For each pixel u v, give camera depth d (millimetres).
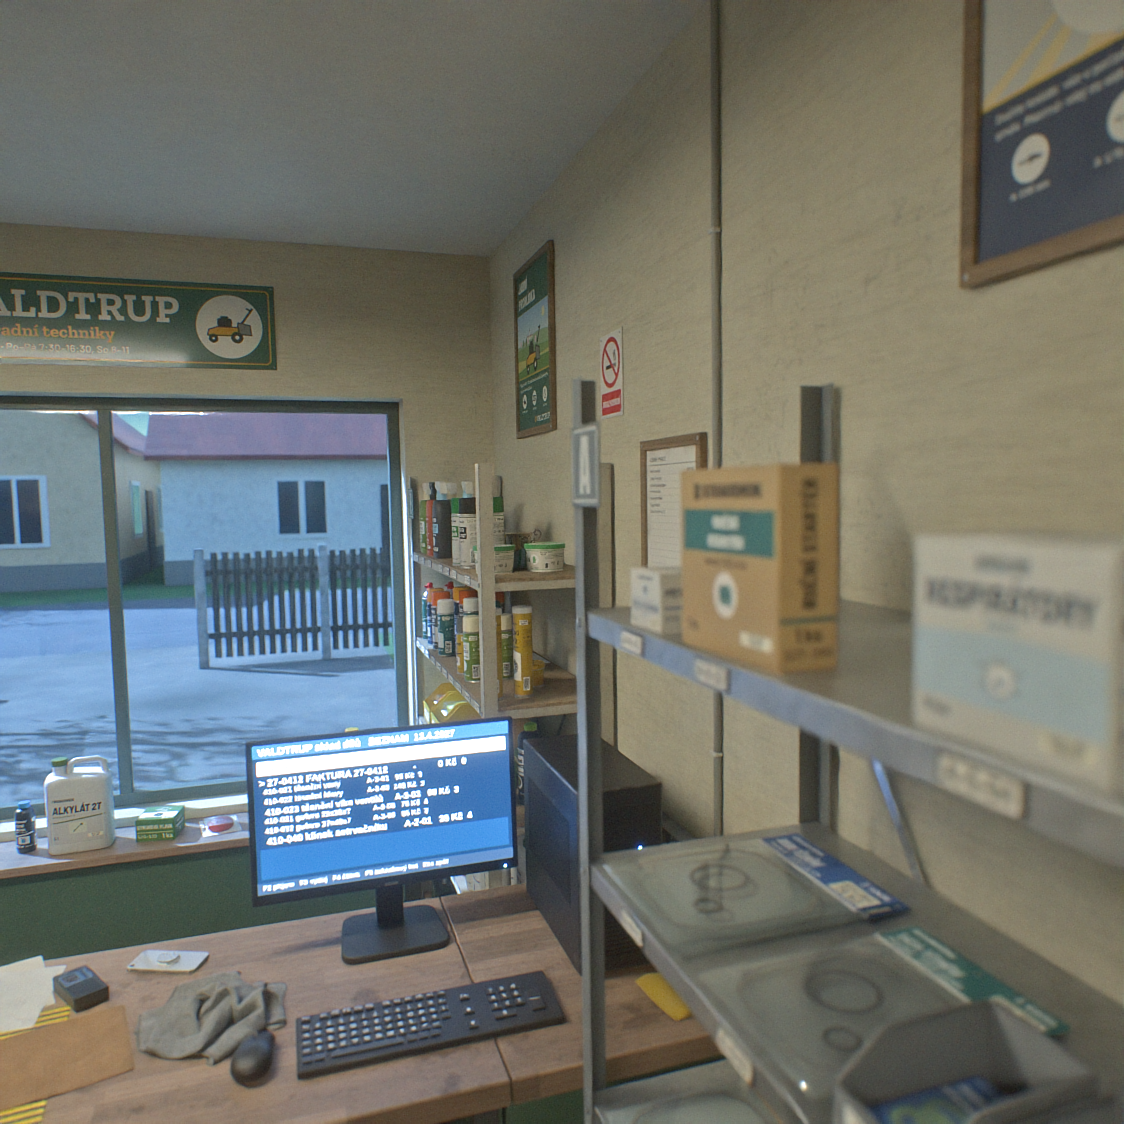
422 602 3135
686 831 1848
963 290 1045
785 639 756
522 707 2137
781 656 756
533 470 2865
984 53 988
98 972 1652
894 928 1020
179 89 1937
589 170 2249
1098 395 879
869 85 1193
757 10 1455
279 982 1602
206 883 2936
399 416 3381
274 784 1687
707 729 1739
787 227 1397
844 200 1255
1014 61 949
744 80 1504
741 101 1516
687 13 1666
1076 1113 617
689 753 1822
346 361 3192
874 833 1249
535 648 2931
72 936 2817
